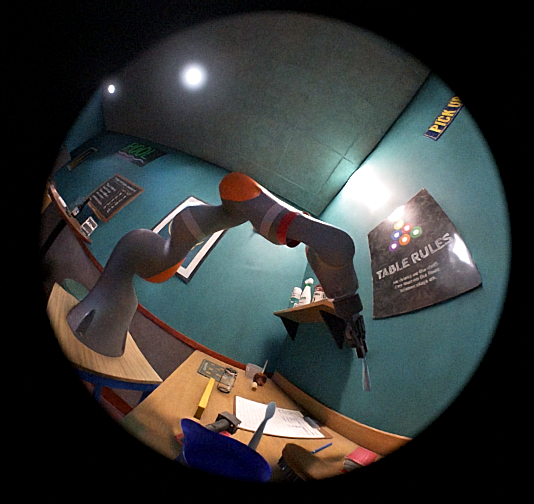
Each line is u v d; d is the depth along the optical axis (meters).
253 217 0.413
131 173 1.256
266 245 1.418
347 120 0.969
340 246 0.295
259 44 0.543
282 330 1.038
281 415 0.302
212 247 1.190
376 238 0.634
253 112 1.181
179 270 0.991
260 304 1.095
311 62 0.631
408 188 0.512
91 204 0.833
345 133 1.072
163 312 0.800
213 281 1.059
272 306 1.119
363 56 0.417
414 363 0.205
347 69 0.585
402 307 0.344
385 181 0.729
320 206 1.848
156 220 1.120
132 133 1.640
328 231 0.311
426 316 0.251
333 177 1.479
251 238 1.400
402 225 0.490
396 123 0.735
